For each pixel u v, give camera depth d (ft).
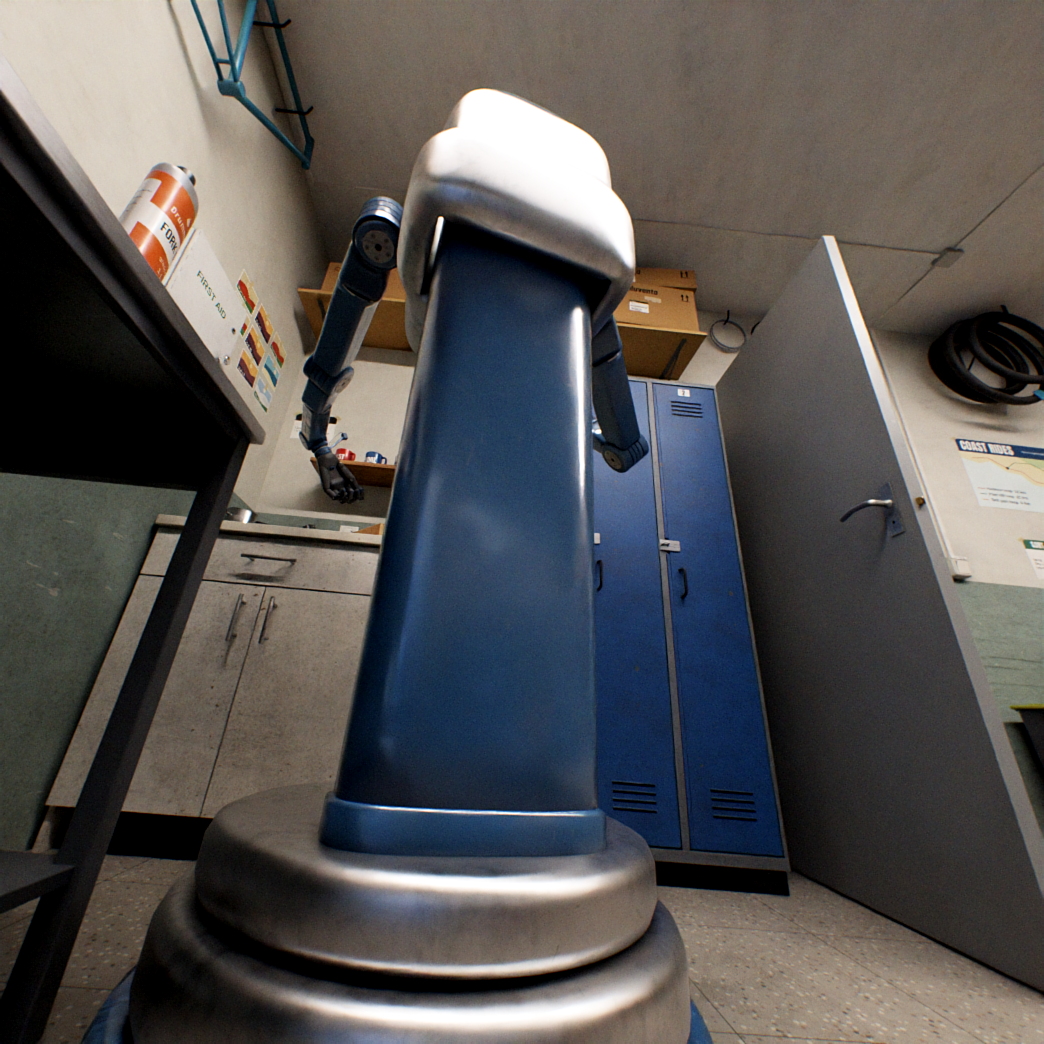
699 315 9.273
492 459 1.887
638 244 8.181
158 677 2.279
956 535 7.555
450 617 1.590
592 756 1.622
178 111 4.606
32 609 3.581
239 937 1.227
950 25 5.423
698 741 4.673
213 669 4.269
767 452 6.152
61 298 1.963
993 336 8.894
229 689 4.209
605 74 6.080
